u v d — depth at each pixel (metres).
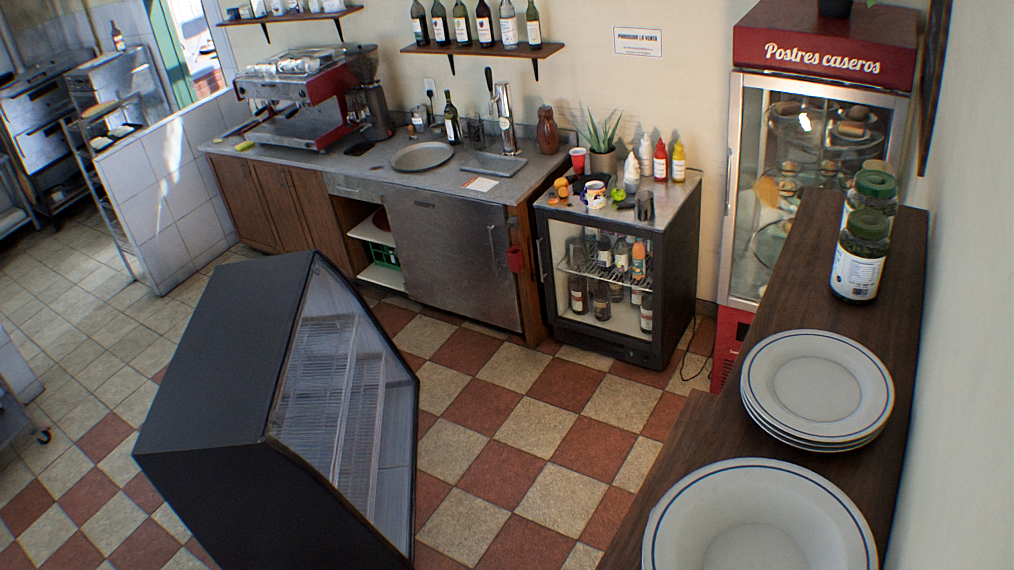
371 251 3.977
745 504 0.597
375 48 3.288
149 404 3.356
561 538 2.449
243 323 2.388
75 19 5.267
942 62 1.124
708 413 1.747
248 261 2.760
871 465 0.660
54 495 2.848
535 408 3.028
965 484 0.362
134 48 4.767
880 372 0.723
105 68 4.489
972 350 0.453
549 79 3.079
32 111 4.961
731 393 0.782
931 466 0.493
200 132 4.207
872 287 0.852
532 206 2.973
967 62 0.763
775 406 0.711
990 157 0.521
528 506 2.591
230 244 4.668
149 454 1.885
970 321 0.487
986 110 0.572
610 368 3.178
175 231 4.225
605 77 2.912
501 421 2.989
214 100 4.236
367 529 2.187
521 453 2.821
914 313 0.845
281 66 3.412
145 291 4.348
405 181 3.115
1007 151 0.447
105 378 3.590
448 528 2.548
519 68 3.132
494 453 2.840
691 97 2.742
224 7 4.024
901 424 0.697
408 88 3.597
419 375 3.309
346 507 2.105
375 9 3.378
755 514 0.594
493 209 2.908
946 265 0.703
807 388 0.736
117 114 4.697
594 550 2.386
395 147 3.467
